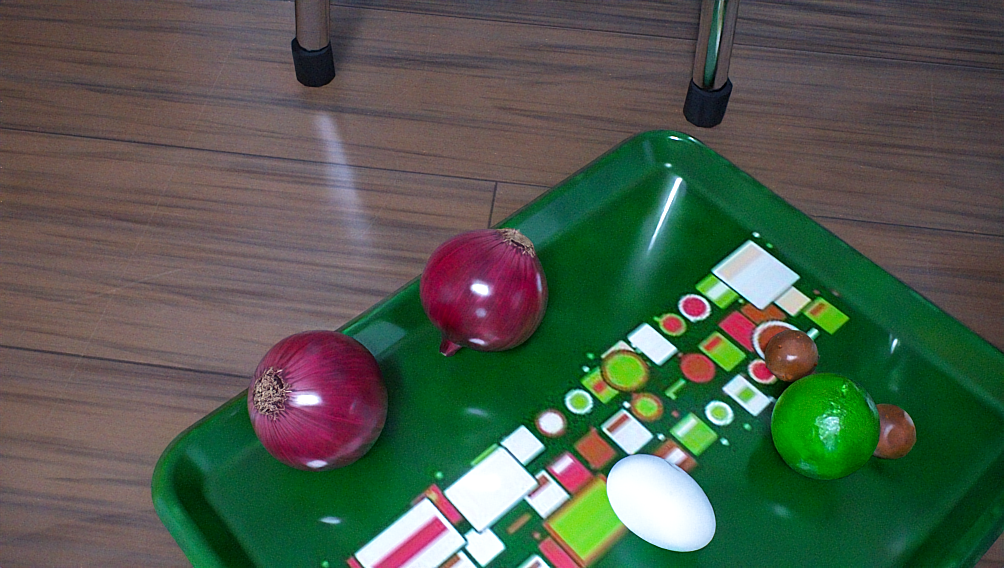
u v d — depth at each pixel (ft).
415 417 1.762
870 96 2.351
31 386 1.796
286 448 1.550
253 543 1.606
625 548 1.611
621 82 2.368
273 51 2.421
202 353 1.849
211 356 1.845
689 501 1.531
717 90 2.200
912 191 2.151
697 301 1.940
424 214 2.083
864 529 1.639
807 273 1.990
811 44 2.474
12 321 1.888
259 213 2.077
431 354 1.849
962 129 2.282
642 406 1.784
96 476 1.684
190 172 2.151
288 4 2.543
